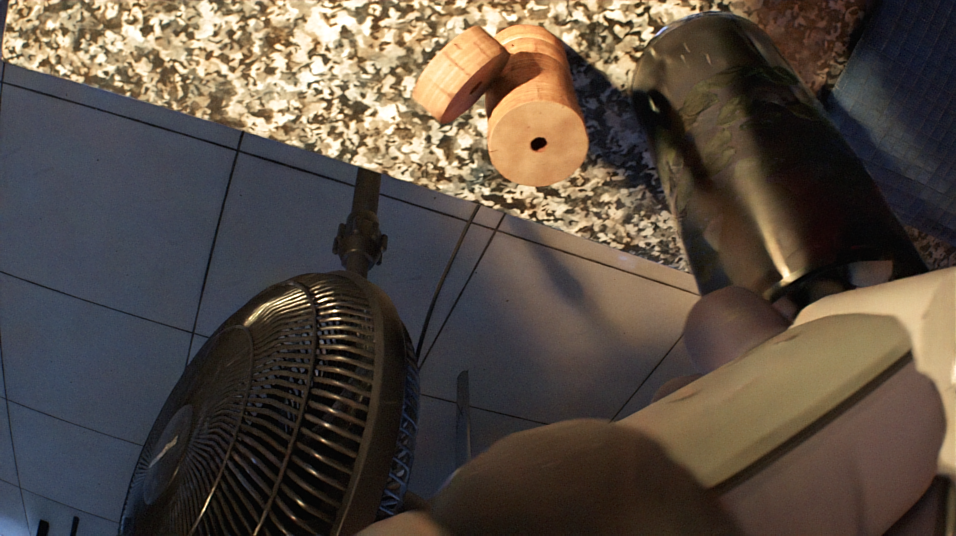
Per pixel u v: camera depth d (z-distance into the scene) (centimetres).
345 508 43.9
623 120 31.9
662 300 171.1
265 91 30.4
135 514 56.1
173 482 52.0
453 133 32.1
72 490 219.0
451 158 32.9
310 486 44.3
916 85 29.5
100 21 27.7
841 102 30.4
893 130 31.0
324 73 30.0
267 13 28.2
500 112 24.5
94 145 139.1
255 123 31.3
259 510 57.2
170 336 173.7
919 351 5.1
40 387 185.7
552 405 193.3
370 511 44.7
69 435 199.4
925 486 5.1
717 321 10.6
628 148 32.8
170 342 175.0
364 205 94.5
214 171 144.9
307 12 28.3
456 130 32.0
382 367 49.7
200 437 52.5
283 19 28.4
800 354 5.2
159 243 155.7
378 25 28.8
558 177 25.8
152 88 29.9
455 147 32.5
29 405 190.9
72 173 142.9
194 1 27.6
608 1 28.4
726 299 10.8
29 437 200.9
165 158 142.2
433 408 192.5
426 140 32.3
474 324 173.8
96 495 220.1
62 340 174.0
